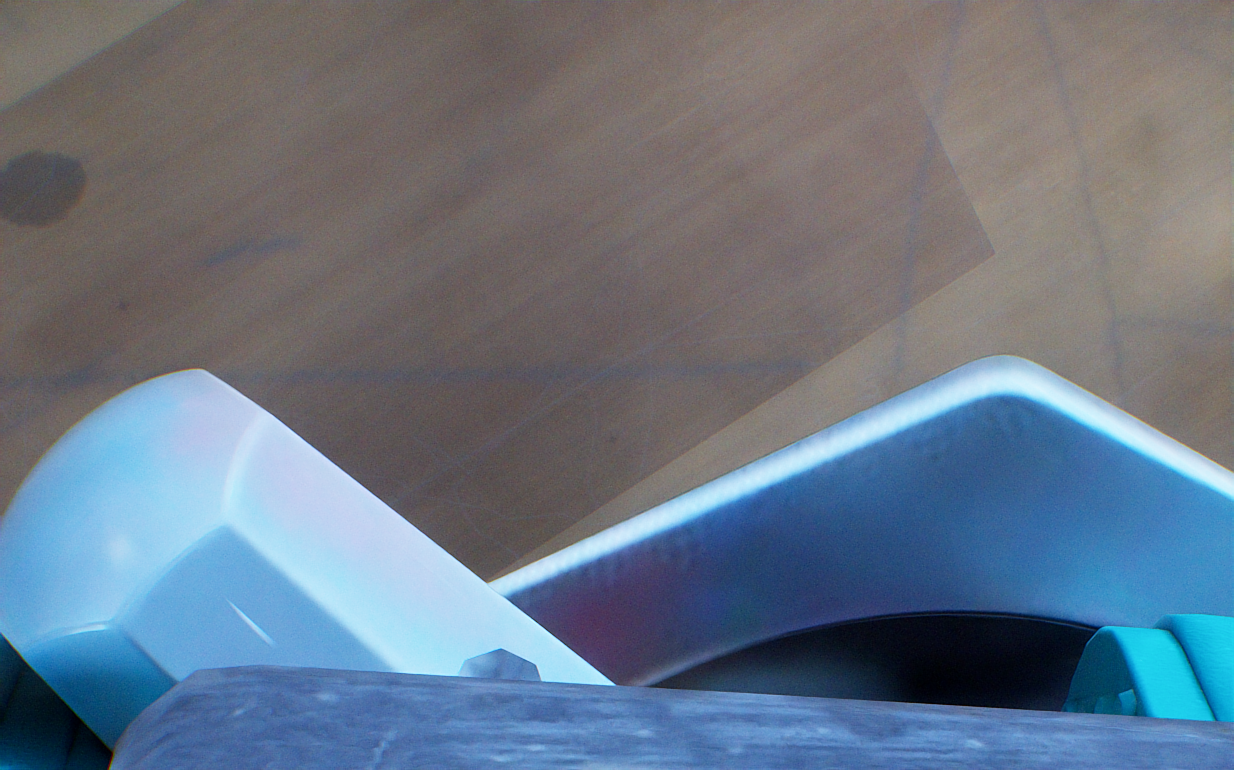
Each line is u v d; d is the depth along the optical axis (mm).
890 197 209
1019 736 71
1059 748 70
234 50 192
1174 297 219
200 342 196
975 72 209
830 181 207
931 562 172
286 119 194
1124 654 159
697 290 207
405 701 69
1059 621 176
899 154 208
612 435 208
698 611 168
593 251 203
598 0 198
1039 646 178
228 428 133
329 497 136
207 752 66
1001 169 211
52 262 192
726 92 203
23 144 189
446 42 196
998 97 210
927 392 169
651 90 201
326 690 69
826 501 168
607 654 167
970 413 170
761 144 205
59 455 136
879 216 209
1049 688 183
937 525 171
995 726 71
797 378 211
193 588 131
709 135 204
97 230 192
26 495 136
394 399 202
